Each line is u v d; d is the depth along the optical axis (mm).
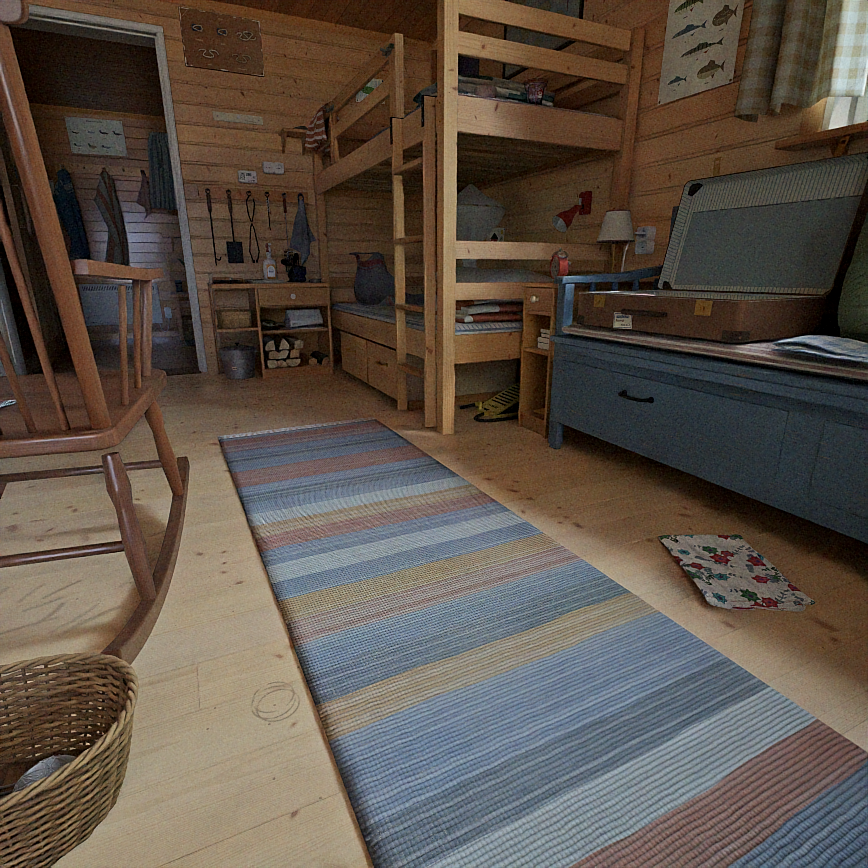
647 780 735
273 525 1471
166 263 5527
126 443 2187
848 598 1150
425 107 1963
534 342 2311
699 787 725
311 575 1229
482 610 1110
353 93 2750
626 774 744
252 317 3562
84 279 5267
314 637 1029
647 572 1250
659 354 1542
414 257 4064
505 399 2644
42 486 1753
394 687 899
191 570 1261
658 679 916
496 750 781
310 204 3705
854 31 1502
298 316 3524
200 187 3383
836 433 1165
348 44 3538
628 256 2432
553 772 747
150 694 893
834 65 1522
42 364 866
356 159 2831
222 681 921
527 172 2918
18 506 1605
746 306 1345
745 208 1785
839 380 1174
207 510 1576
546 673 930
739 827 673
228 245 3514
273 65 3390
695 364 1436
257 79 3373
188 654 986
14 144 690
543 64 2051
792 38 1560
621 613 1092
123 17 3019
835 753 775
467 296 2181
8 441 897
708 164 2022
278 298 3366
